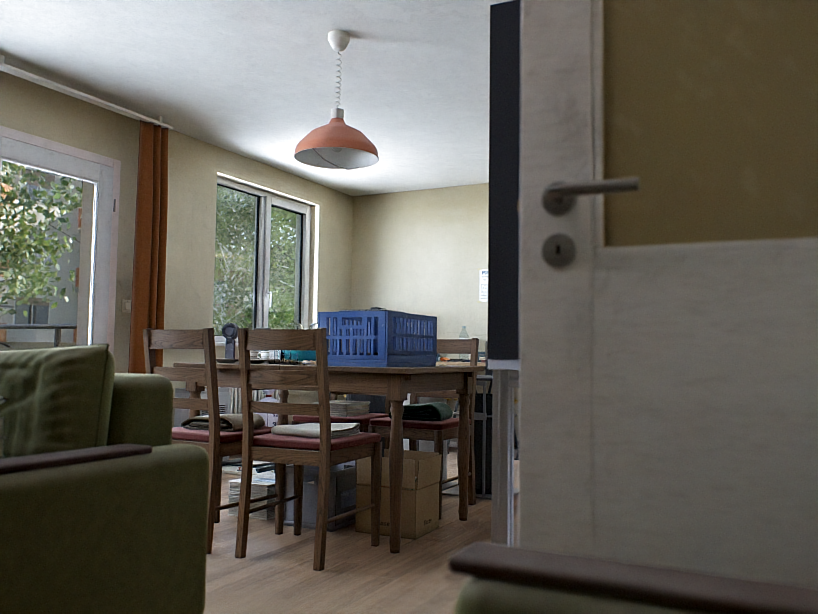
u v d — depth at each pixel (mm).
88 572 1618
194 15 3572
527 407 1134
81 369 1829
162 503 1808
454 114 4983
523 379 1139
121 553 1697
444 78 4338
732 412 1012
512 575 816
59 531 1556
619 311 1084
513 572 816
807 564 963
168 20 3630
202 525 1928
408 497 3290
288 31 3735
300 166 6429
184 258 5505
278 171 6522
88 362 1844
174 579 1839
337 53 3753
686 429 1035
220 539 3223
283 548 3089
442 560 2943
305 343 2835
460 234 7037
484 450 4230
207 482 1953
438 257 7128
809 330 978
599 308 1097
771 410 992
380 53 3991
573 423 1102
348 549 3088
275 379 2892
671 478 1040
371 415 4139
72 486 1586
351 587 2586
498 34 2147
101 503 1651
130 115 4880
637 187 1020
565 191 1061
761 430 995
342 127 3602
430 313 7131
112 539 1676
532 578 805
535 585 806
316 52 3990
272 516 3636
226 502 4018
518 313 2068
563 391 1112
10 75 4305
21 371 1890
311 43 3875
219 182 5992
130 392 1921
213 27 3701
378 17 3565
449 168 6424
